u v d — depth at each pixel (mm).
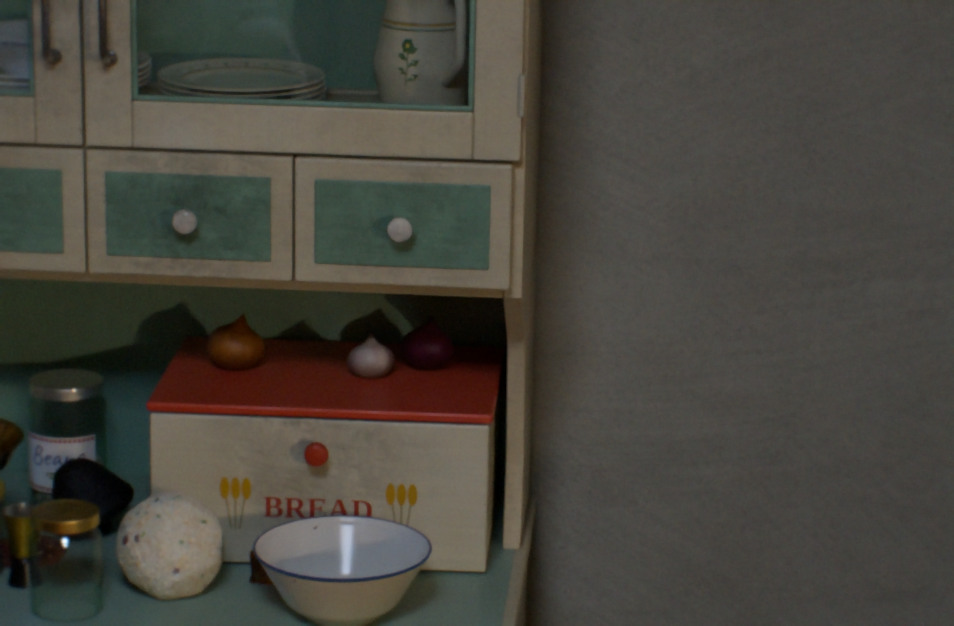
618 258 3055
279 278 2758
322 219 2734
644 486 3127
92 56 2709
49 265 2773
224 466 2850
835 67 2976
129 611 2746
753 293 3054
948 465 3091
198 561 2750
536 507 3144
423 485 2842
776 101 2992
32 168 2746
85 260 2772
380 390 2894
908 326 3050
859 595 3142
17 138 2739
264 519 2863
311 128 2712
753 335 3067
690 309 3065
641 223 3042
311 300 3084
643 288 3062
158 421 2840
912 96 2978
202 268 2761
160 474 2856
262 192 2732
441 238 2730
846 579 3138
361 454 2837
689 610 3164
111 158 2737
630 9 2977
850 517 3117
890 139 2993
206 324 3102
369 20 2991
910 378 3066
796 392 3081
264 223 2740
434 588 2826
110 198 2746
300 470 2846
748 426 3097
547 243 3057
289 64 2922
